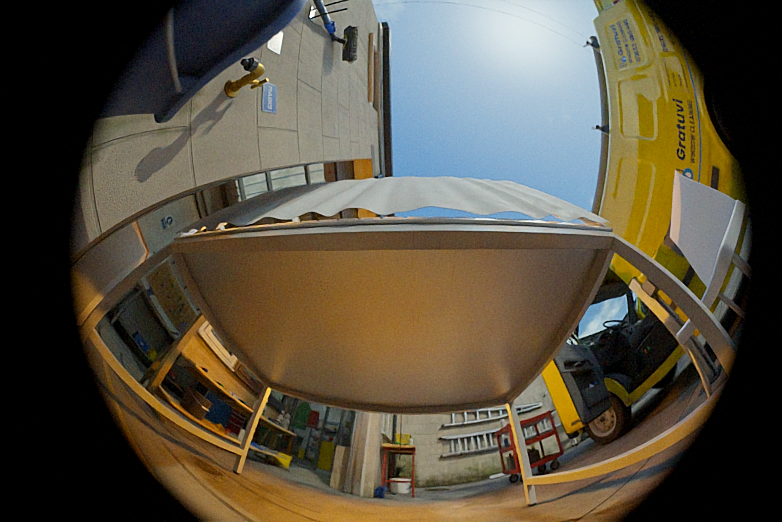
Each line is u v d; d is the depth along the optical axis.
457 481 1.607
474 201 0.559
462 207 0.475
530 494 0.311
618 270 1.140
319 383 0.880
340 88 0.831
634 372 0.925
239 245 0.417
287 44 0.304
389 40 1.551
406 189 0.729
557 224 0.428
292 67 0.388
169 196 0.142
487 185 0.868
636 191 0.857
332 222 0.437
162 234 1.478
